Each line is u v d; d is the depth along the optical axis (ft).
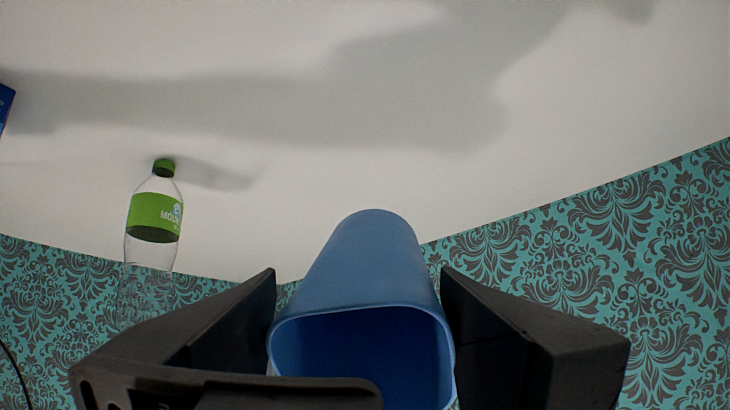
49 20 0.611
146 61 0.818
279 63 0.899
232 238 2.202
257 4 0.715
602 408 0.197
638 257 1.507
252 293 0.347
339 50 0.874
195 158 1.300
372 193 1.695
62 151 1.133
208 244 2.299
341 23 0.791
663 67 0.881
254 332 0.346
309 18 0.770
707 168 1.314
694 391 1.117
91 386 0.165
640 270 1.484
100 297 2.456
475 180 1.621
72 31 0.665
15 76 0.733
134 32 0.722
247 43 0.821
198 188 1.535
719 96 0.973
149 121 1.057
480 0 0.731
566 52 0.872
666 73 0.905
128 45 0.755
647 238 1.493
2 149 1.038
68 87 0.838
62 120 0.968
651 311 1.392
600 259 1.652
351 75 0.964
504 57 0.905
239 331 0.306
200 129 1.134
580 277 1.708
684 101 1.030
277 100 1.040
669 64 0.864
